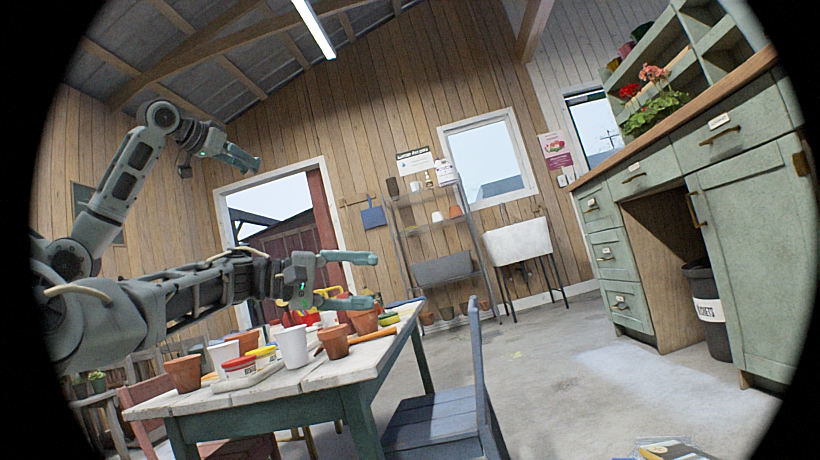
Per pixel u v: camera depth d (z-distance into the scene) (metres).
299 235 5.706
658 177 1.162
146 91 2.940
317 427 1.738
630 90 1.525
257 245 5.829
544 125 3.717
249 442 0.961
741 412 0.846
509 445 1.132
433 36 3.910
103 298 0.254
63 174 2.133
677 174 1.057
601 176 1.586
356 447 0.675
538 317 2.988
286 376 0.708
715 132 0.847
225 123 4.024
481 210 3.687
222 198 4.000
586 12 3.799
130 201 0.562
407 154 3.803
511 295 3.584
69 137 2.224
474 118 3.775
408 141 3.818
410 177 3.780
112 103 2.708
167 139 3.457
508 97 3.776
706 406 0.961
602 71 2.017
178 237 3.311
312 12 2.438
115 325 0.257
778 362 0.763
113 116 2.747
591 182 1.708
